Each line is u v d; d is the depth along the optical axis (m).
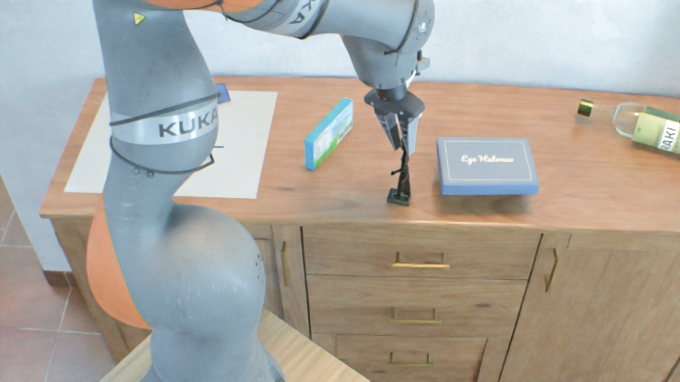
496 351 1.771
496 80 1.702
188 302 0.906
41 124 1.706
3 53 1.530
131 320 0.932
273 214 1.373
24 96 1.633
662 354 1.845
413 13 1.034
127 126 0.813
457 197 1.446
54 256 2.099
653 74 1.701
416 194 1.441
